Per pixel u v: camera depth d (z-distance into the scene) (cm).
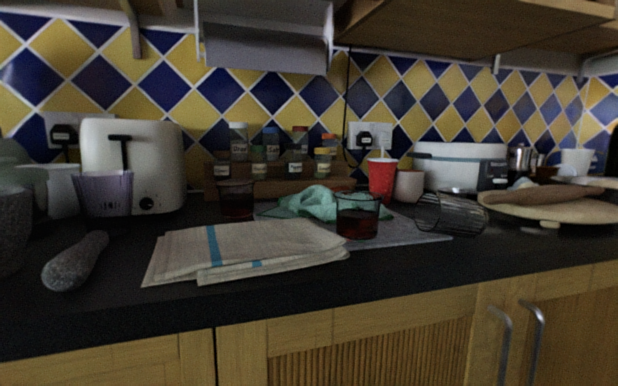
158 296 30.8
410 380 44.8
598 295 55.5
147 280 33.7
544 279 49.4
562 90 124.0
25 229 34.9
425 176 87.0
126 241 46.3
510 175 94.9
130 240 46.8
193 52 80.6
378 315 40.2
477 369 48.3
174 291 31.8
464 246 46.8
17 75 70.4
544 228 56.9
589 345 57.8
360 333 39.8
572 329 55.0
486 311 46.5
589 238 51.5
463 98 109.8
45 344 27.4
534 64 118.1
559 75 122.0
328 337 38.3
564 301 52.8
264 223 51.6
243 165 82.6
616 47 112.7
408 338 43.1
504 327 43.8
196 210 66.2
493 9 64.5
